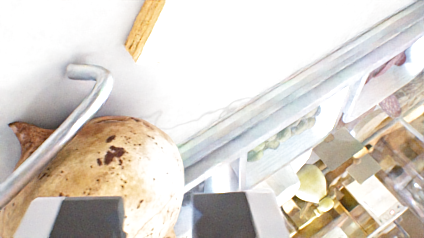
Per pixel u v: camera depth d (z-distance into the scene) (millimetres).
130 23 211
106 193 181
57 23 185
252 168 577
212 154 373
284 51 329
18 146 228
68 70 201
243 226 63
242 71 313
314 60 375
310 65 374
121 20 206
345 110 596
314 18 319
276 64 337
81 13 189
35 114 218
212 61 280
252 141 378
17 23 174
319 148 655
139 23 208
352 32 380
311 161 971
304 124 555
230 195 70
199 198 69
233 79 314
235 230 62
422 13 441
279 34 306
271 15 281
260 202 68
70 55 203
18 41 180
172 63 231
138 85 251
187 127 326
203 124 339
